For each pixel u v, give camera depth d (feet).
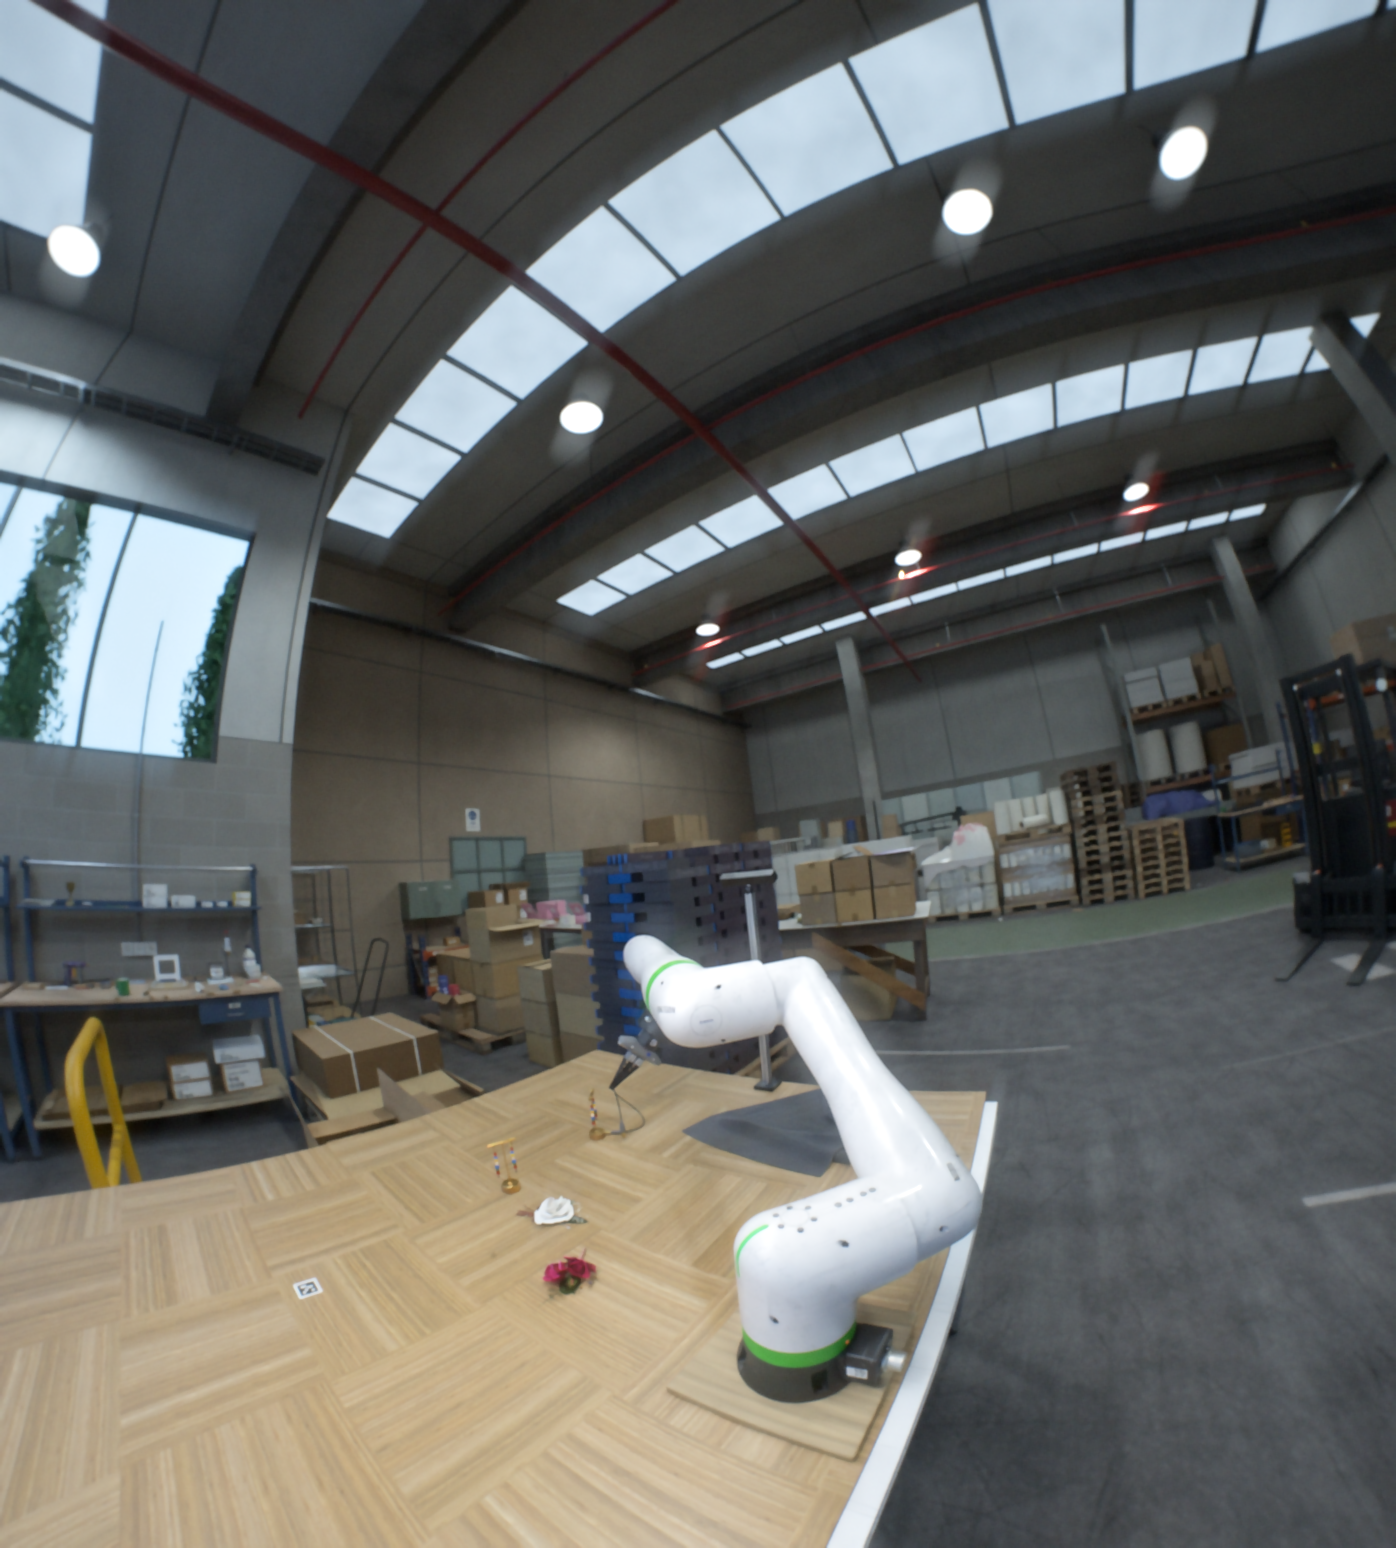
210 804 9.063
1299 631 18.675
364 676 20.847
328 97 3.510
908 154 6.419
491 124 5.363
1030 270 8.778
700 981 2.445
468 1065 11.543
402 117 3.833
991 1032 9.695
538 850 27.478
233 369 7.898
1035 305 9.227
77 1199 1.189
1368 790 5.342
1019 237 7.917
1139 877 17.689
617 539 23.584
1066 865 20.741
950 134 5.577
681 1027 2.306
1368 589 10.993
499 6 2.334
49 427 5.062
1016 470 18.720
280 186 4.987
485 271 9.439
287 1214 1.948
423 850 21.935
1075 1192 3.914
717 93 5.218
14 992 3.806
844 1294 1.121
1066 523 20.693
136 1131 5.009
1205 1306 1.514
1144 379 11.970
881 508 22.263
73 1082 2.159
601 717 33.699
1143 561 25.507
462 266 9.099
